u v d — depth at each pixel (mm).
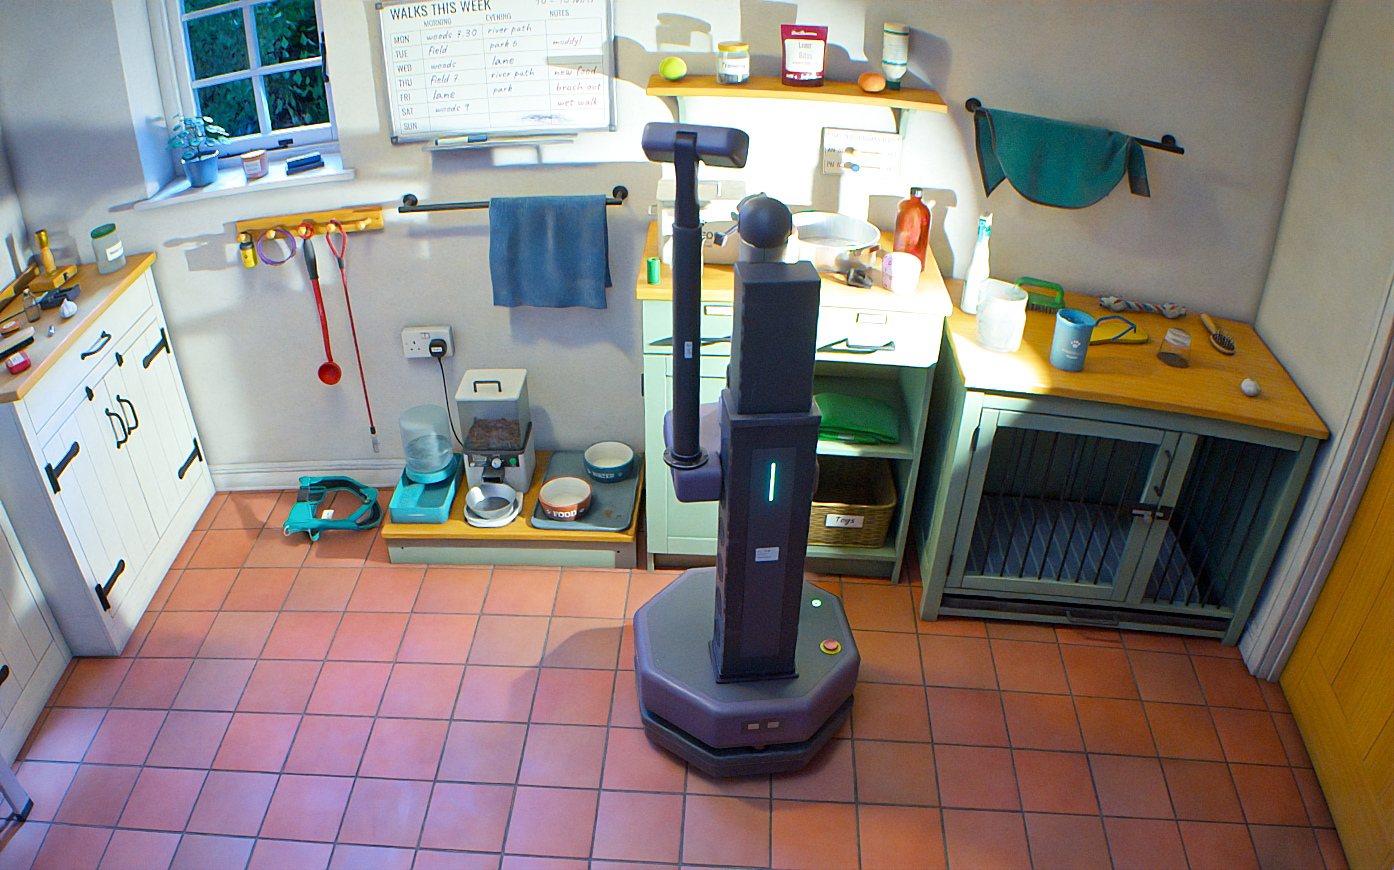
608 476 3038
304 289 2818
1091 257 2514
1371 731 2179
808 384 1823
